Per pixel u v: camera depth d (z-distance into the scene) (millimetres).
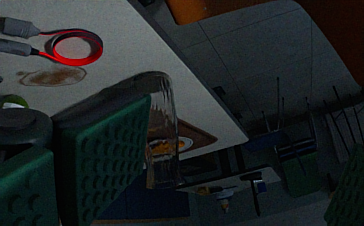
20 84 490
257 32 1698
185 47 1747
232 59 1953
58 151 51
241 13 1515
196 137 935
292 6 1493
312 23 1659
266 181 2571
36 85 504
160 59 502
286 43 1848
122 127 66
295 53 1985
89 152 53
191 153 1129
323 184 2956
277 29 1689
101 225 1784
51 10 345
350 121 2936
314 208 2914
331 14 630
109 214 1829
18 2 315
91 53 451
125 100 69
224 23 1581
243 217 3236
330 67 2269
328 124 3051
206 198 3501
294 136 3281
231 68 2066
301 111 3220
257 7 1480
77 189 52
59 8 346
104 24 394
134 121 70
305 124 3264
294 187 3038
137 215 2137
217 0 787
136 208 2150
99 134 56
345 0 533
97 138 55
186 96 654
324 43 1896
